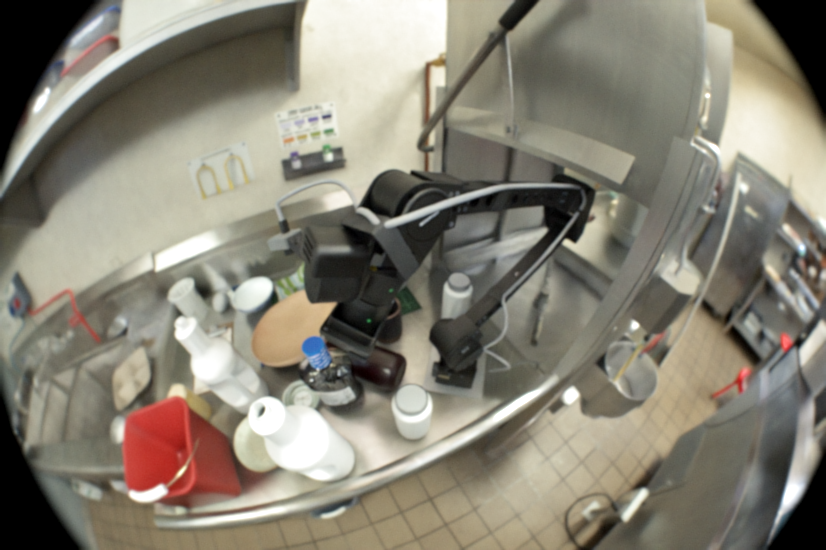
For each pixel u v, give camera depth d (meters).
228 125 0.564
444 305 0.682
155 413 0.309
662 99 0.177
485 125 0.470
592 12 0.177
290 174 0.735
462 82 0.421
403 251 0.237
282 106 0.620
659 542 0.295
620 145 0.265
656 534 0.348
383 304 0.295
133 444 0.241
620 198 1.033
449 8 0.389
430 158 0.996
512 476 1.055
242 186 0.709
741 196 1.106
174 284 0.685
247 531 0.716
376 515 0.913
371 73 0.677
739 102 0.800
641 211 0.922
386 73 0.697
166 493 0.177
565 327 0.868
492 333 0.720
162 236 0.622
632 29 0.149
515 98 0.392
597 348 0.410
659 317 0.428
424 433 0.485
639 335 1.554
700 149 0.160
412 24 0.600
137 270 0.571
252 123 0.604
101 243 0.452
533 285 1.039
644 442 1.052
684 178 0.195
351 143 0.813
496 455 1.151
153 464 0.266
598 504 0.846
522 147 0.406
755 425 0.282
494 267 1.126
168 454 0.336
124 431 0.235
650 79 0.176
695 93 0.131
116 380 0.443
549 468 1.063
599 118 0.275
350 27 0.536
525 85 0.358
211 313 0.746
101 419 0.462
